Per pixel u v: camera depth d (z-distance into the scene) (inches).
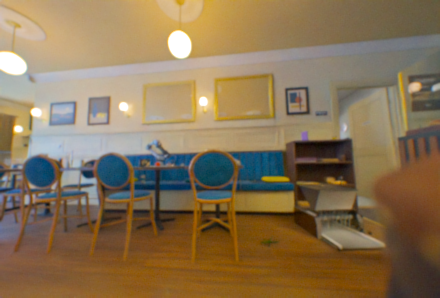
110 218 83.22
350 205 63.22
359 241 55.30
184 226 73.81
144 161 70.78
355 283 37.29
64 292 36.15
